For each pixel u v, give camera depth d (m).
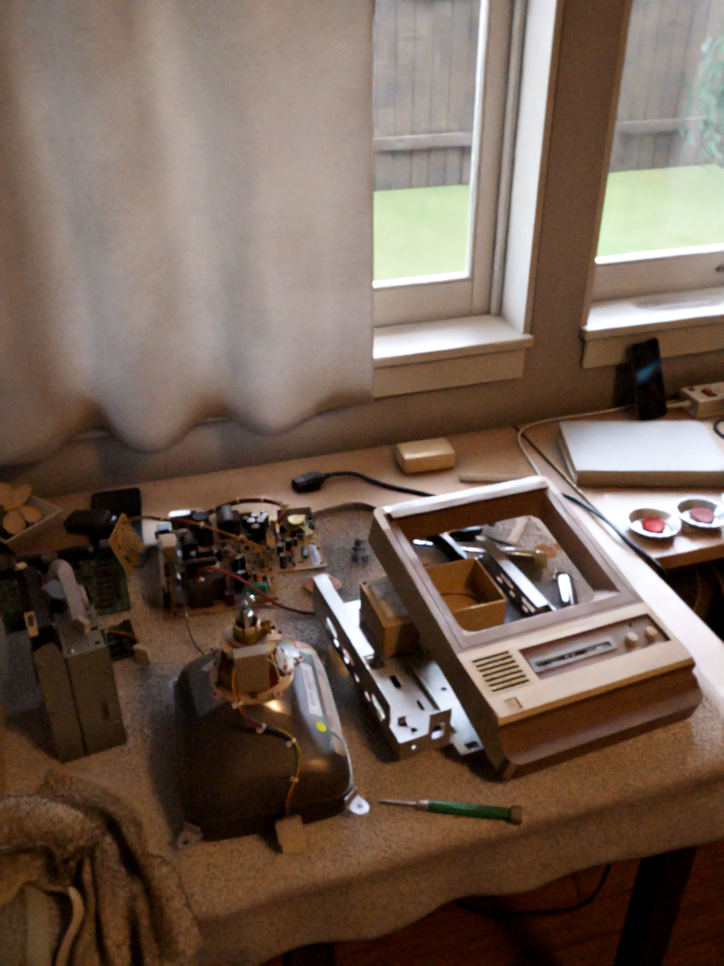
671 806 0.933
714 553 1.264
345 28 1.124
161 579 1.115
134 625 1.107
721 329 1.592
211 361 1.308
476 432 1.536
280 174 1.135
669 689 0.947
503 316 1.546
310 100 1.148
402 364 1.427
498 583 1.132
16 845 0.802
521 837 0.877
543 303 1.471
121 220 1.097
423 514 1.057
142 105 1.068
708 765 0.923
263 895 0.804
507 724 0.872
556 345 1.519
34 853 0.806
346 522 1.298
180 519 1.265
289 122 1.122
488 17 1.323
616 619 0.990
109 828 0.843
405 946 1.539
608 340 1.532
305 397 1.327
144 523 1.305
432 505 1.061
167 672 1.039
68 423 1.290
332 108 1.170
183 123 1.140
